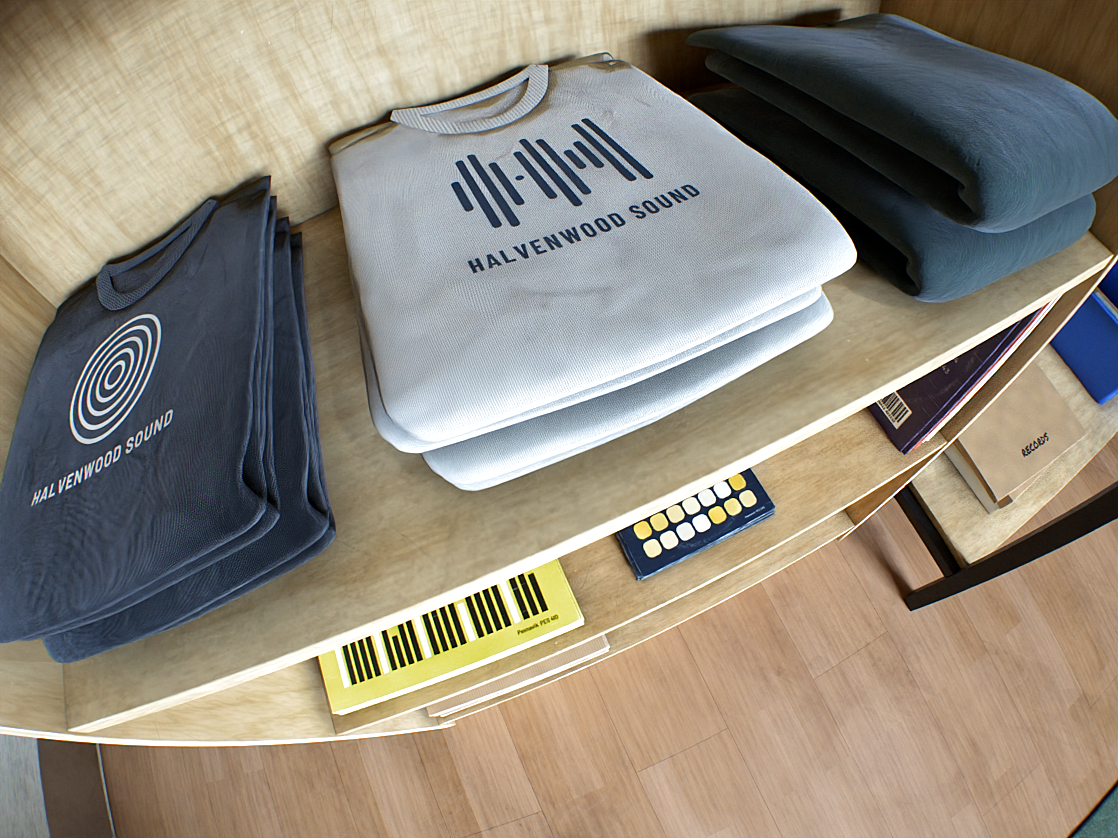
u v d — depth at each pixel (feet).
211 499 0.553
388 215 0.795
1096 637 2.562
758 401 0.832
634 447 0.818
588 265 0.698
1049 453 2.327
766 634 3.064
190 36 0.733
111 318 0.850
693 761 2.748
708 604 2.902
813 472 1.985
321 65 0.943
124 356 0.772
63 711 0.660
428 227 0.769
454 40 1.028
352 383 0.949
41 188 0.770
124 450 0.653
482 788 2.788
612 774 2.766
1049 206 0.633
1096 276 1.016
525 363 0.602
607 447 0.823
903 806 2.379
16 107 0.596
